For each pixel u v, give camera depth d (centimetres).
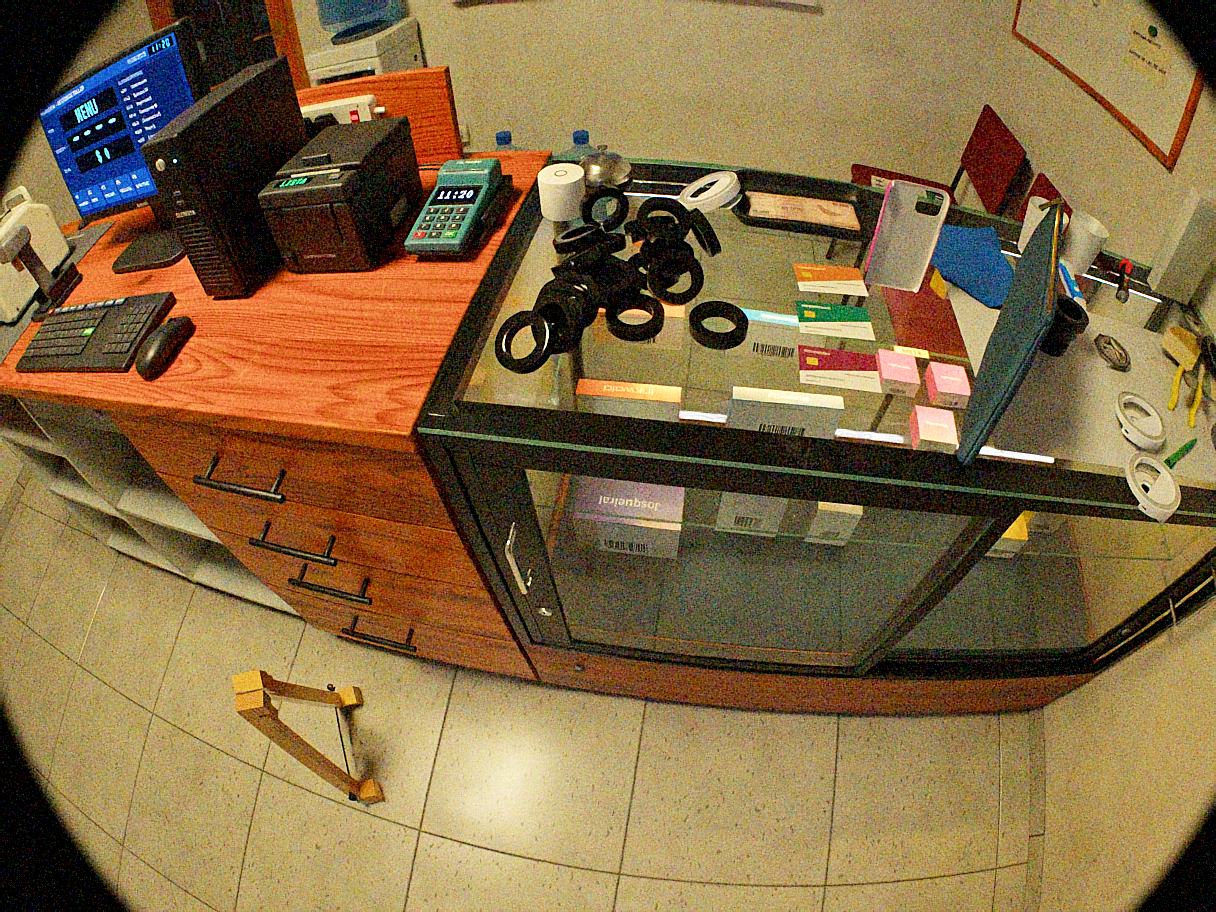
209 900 89.9
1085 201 112.3
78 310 70.5
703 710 128.8
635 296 62.7
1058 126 119.4
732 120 198.3
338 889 99.0
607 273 64.8
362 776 117.0
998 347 47.0
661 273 65.7
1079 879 75.5
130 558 147.7
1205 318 71.7
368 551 81.3
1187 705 64.6
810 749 121.9
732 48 175.0
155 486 108.8
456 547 74.5
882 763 118.3
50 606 133.3
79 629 130.2
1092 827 79.5
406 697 129.7
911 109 178.6
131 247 82.0
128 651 128.7
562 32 177.3
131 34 157.0
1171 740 65.9
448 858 106.9
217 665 130.2
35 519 154.1
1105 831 74.7
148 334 66.1
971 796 110.4
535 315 58.2
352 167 62.9
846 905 98.5
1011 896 92.3
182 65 54.4
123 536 141.4
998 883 95.3
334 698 120.2
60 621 130.6
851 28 159.5
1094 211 108.8
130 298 70.2
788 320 95.6
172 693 123.3
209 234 60.3
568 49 182.8
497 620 94.7
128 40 159.2
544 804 115.8
